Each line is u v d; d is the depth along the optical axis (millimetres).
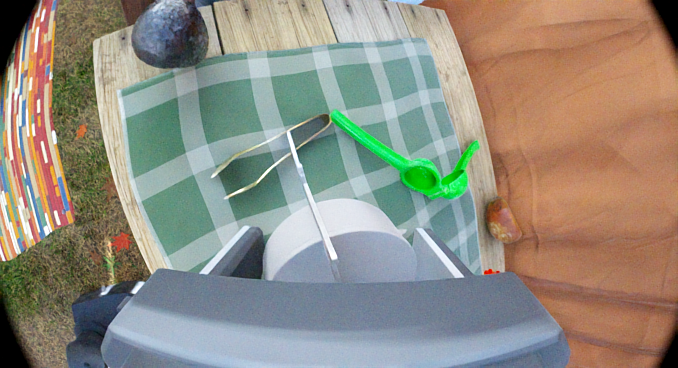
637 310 301
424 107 423
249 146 283
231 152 272
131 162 214
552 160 454
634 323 298
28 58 404
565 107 383
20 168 455
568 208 439
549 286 529
